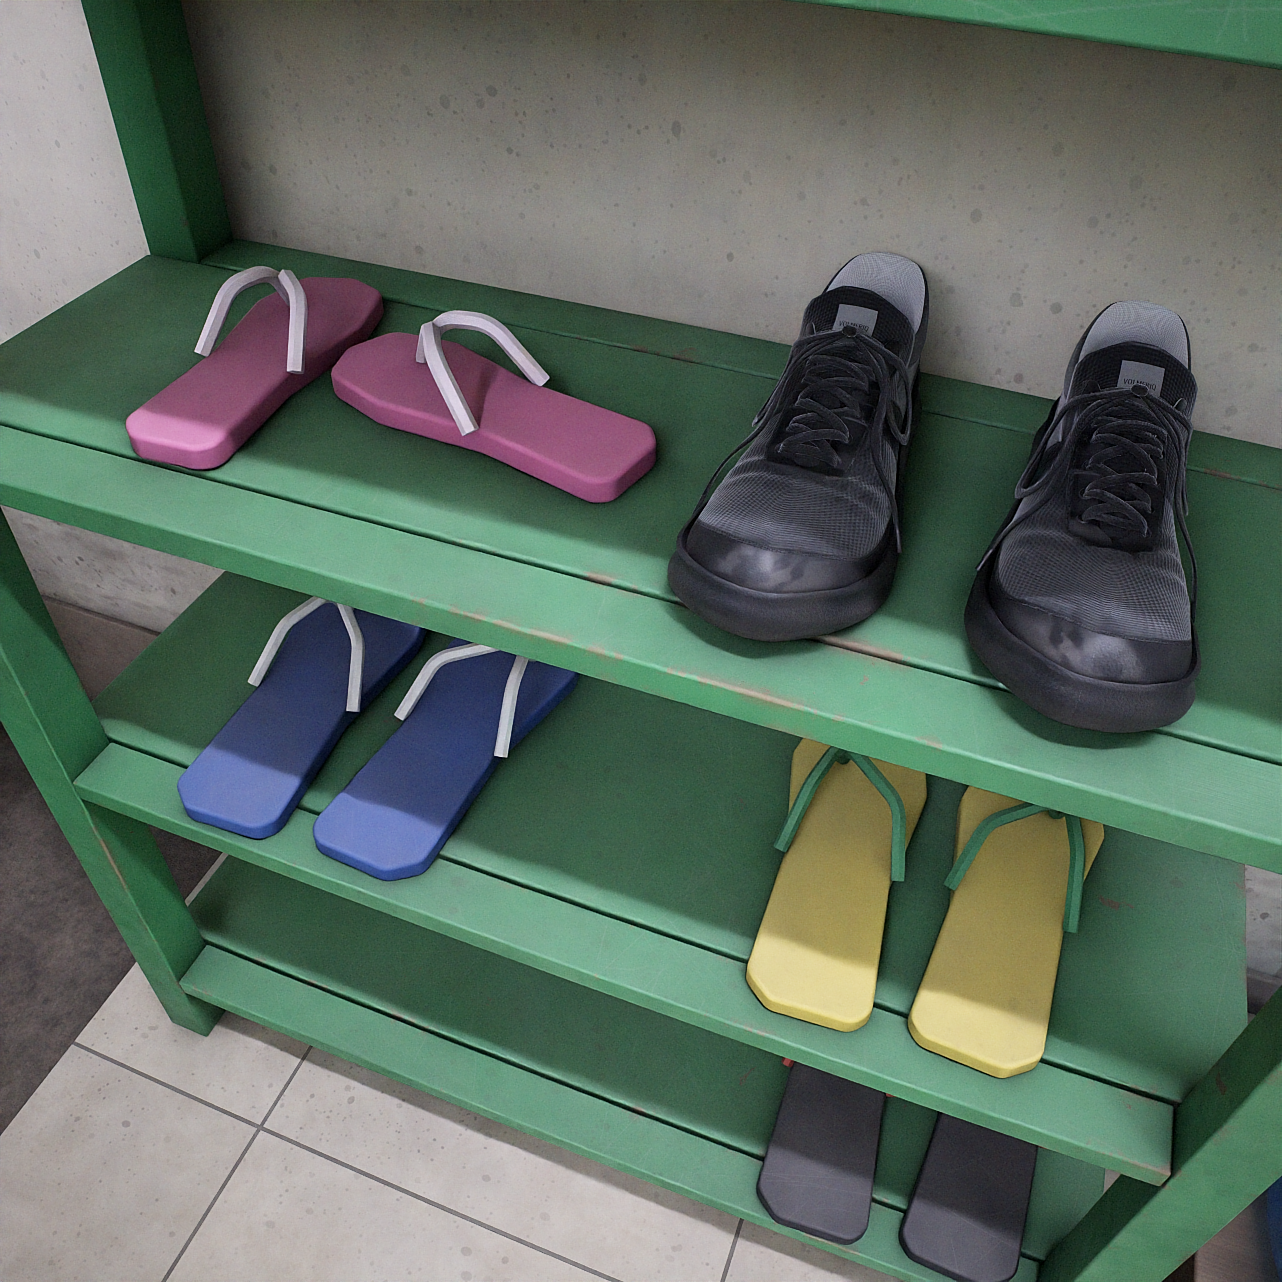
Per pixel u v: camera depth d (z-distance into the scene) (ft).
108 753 2.422
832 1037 1.977
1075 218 1.823
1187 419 1.465
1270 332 1.824
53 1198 2.827
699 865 2.244
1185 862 2.270
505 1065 2.803
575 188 2.114
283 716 2.447
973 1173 2.576
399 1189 2.879
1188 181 1.723
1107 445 1.465
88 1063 3.102
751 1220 2.576
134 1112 3.004
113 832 2.543
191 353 2.021
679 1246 2.793
